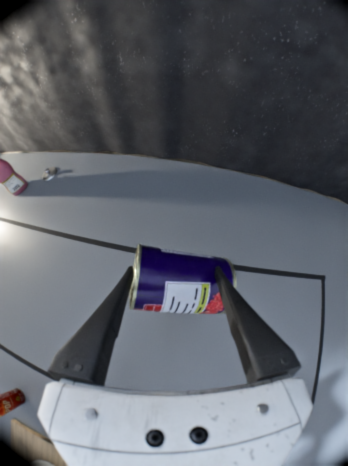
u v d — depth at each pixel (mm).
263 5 151
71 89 350
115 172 553
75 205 499
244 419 50
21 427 210
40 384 290
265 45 218
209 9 180
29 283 396
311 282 445
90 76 321
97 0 157
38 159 574
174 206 513
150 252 182
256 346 93
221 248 473
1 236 440
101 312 115
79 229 470
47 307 378
